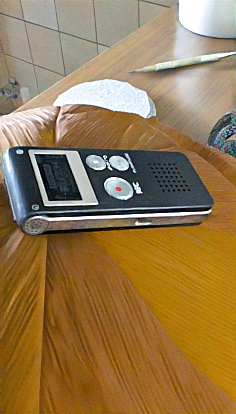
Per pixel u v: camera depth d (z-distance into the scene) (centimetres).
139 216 19.0
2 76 148.3
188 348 17.0
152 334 16.9
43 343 15.9
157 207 19.1
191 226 21.3
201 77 44.2
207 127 38.4
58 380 15.1
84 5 107.5
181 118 39.5
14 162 18.4
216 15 48.0
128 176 20.0
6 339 15.7
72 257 18.0
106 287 17.5
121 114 28.2
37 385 14.9
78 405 14.8
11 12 125.7
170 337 17.2
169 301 17.9
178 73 45.0
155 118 30.3
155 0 94.5
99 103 40.3
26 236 18.7
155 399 15.7
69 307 16.8
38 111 28.7
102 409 14.8
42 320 16.4
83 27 112.1
